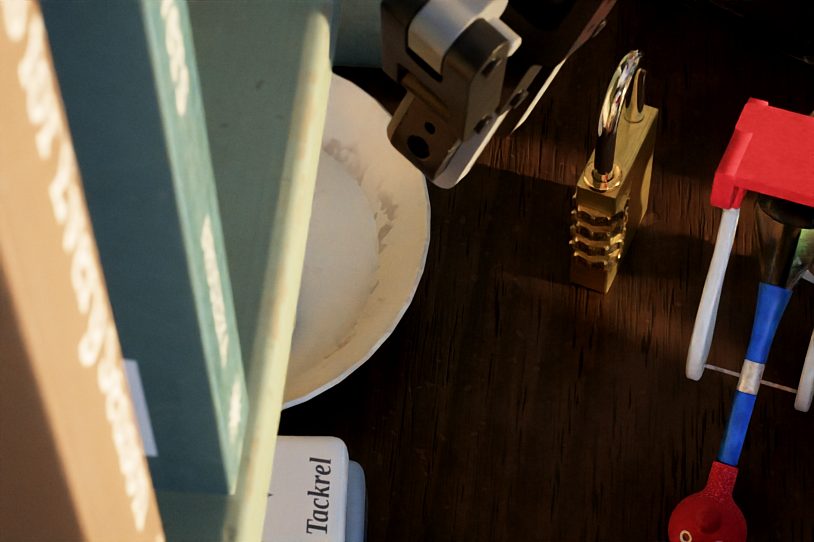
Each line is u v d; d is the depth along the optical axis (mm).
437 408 681
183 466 342
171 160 276
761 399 680
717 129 746
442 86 431
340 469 610
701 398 681
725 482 622
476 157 505
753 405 624
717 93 756
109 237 291
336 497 604
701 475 664
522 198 730
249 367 363
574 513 657
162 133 271
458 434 675
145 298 303
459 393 684
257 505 352
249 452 354
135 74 262
